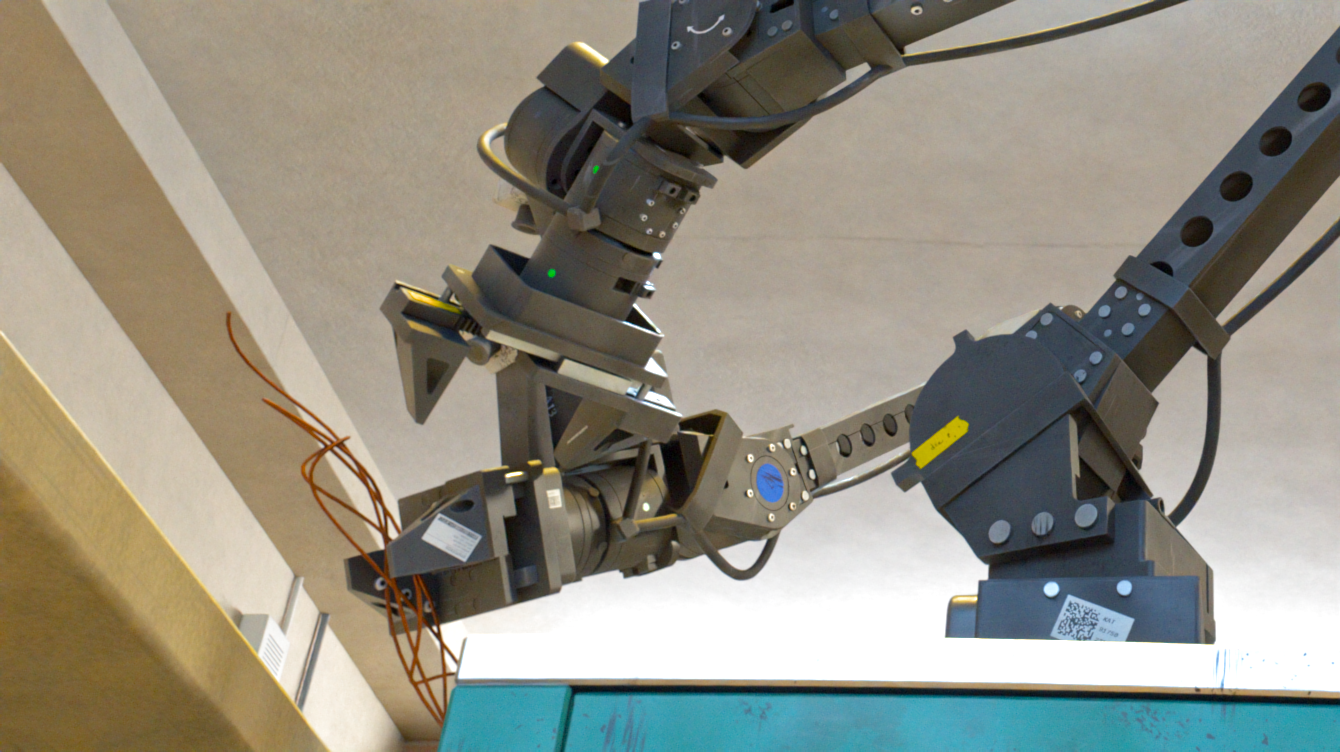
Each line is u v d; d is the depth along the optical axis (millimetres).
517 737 667
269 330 4763
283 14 3998
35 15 3783
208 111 4248
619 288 1097
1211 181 939
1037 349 894
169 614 713
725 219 4561
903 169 4405
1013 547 845
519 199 1188
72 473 643
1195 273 915
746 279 4762
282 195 4487
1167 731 680
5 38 3836
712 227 4587
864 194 4481
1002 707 681
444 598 1142
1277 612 6282
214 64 4124
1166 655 692
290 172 4419
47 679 722
